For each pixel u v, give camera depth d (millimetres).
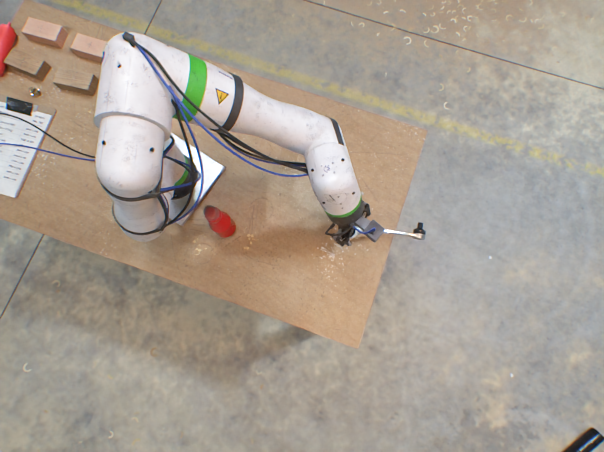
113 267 2132
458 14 2444
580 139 2272
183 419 1975
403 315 2074
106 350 2044
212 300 2094
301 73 2367
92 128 1365
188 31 2427
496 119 2300
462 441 1950
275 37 2417
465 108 2315
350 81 2354
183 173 1209
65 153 1347
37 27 1400
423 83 2350
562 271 2118
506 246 2147
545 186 2216
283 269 1263
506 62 2375
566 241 2152
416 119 2302
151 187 715
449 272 2119
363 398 1991
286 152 1345
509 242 2152
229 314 2079
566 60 2375
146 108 681
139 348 2046
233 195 1314
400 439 1953
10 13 2454
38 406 1992
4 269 2132
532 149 2261
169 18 2446
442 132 2285
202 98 762
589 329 2057
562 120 2296
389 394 1995
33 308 2090
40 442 1958
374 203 1307
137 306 2089
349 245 1203
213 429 1965
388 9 2454
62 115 1376
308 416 1975
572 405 1983
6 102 1383
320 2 2466
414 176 2231
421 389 1999
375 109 2317
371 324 2065
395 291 2100
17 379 2018
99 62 1417
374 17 2443
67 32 1442
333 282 1254
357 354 2035
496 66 2370
